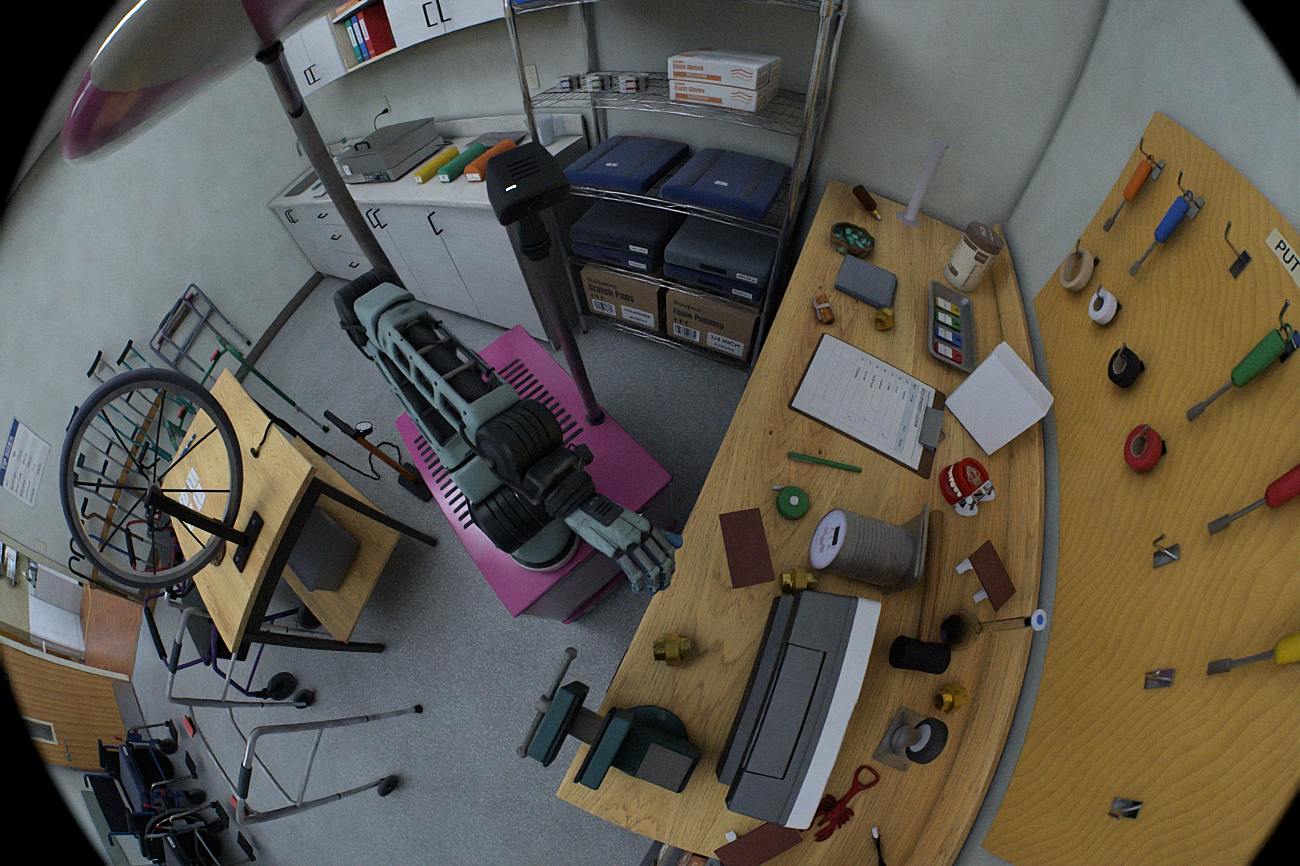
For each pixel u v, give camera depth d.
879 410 0.745
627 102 1.209
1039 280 0.747
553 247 1.567
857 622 0.426
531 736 0.443
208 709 0.901
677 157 1.242
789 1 0.674
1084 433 0.492
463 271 1.599
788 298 0.887
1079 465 0.487
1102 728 0.223
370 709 1.151
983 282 0.963
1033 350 0.744
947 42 0.596
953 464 0.697
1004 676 0.451
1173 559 0.226
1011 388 0.581
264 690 0.948
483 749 1.137
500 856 0.910
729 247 1.356
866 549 0.532
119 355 0.794
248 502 0.747
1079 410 0.518
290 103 0.285
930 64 0.686
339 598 1.143
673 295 1.573
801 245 1.517
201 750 0.732
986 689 0.476
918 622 0.567
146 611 0.518
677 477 1.651
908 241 1.027
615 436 1.040
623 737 0.397
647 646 0.567
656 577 0.428
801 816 0.318
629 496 0.967
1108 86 0.318
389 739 1.101
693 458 1.689
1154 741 0.134
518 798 1.052
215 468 0.792
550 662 1.316
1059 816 0.194
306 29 0.634
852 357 0.804
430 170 1.259
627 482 0.983
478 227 1.296
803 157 0.844
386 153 1.188
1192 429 0.236
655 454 1.698
